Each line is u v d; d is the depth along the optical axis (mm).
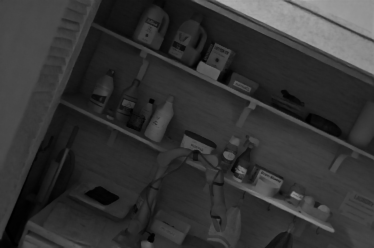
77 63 2306
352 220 2494
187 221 2567
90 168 2597
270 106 2153
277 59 2402
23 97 140
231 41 2412
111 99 2523
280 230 2543
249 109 2365
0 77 120
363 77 1475
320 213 2257
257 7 1411
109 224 2252
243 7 1415
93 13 1546
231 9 1439
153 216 2368
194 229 2570
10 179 1562
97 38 2432
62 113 2456
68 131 2576
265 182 2335
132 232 2068
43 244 1931
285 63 2402
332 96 2404
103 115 2314
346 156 2364
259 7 1411
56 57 1477
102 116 2284
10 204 1654
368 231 2495
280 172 2493
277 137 2465
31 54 131
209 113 2482
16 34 117
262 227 2550
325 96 2407
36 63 138
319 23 1400
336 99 2404
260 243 2565
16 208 2459
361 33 1378
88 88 2527
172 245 2347
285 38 1481
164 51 2454
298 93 2419
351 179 2460
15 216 2510
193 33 2250
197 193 2557
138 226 2067
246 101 2452
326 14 1379
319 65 2386
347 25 1378
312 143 2452
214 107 2474
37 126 1579
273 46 2394
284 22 1410
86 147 2580
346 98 2398
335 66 1479
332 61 1477
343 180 2466
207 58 2262
